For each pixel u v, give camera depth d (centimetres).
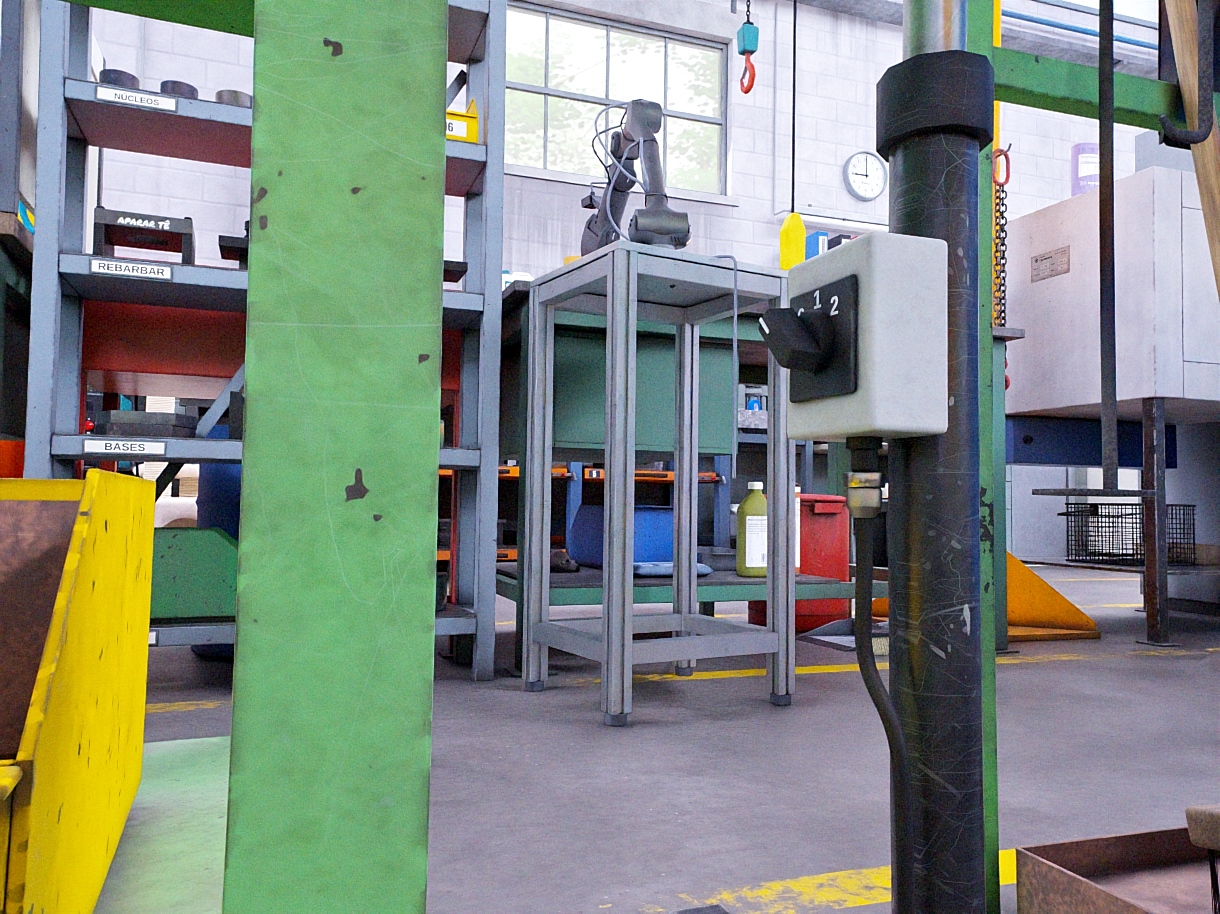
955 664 48.3
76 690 29.3
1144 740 157.5
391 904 21.9
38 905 25.2
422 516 22.5
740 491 568.1
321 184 22.1
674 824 111.1
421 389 22.7
